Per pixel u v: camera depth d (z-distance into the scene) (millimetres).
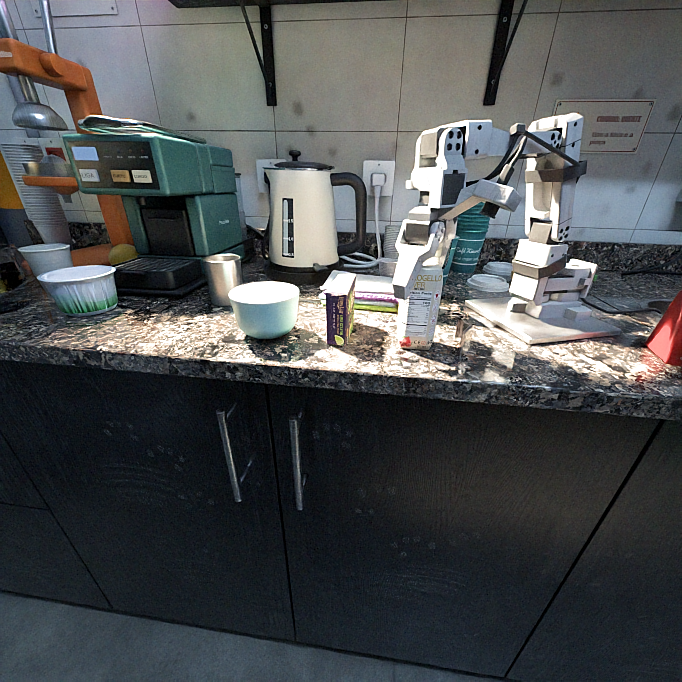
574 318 472
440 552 529
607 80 659
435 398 359
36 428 514
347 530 533
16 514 647
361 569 581
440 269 356
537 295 450
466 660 689
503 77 677
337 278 431
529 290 455
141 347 396
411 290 366
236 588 672
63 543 677
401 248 354
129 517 599
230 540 591
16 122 604
